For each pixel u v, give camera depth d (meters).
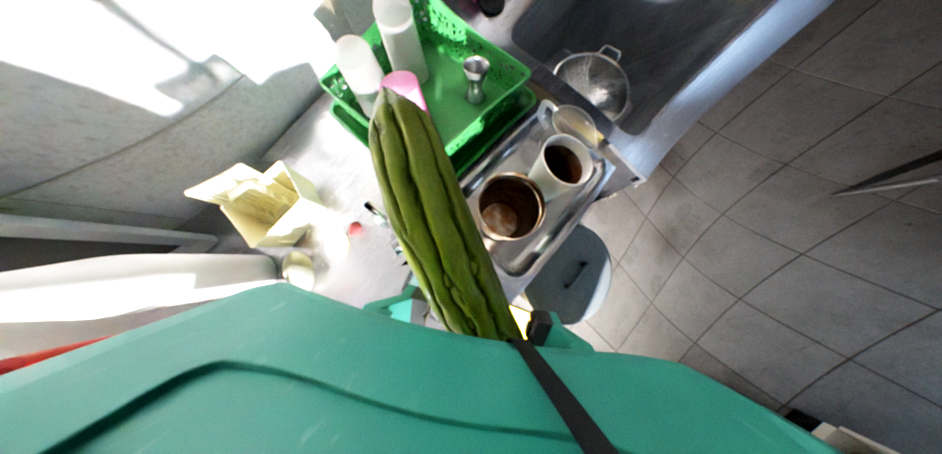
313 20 0.349
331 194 0.399
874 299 1.206
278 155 0.405
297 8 0.332
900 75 1.275
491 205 0.390
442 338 0.075
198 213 0.397
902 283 1.211
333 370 0.051
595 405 0.053
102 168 0.329
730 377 1.176
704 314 1.197
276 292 0.073
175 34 0.292
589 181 0.394
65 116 0.296
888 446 1.166
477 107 0.401
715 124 1.271
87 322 0.276
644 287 1.208
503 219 0.389
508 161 0.398
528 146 0.400
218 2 0.295
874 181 1.243
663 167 1.257
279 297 0.071
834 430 1.072
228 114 0.348
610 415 0.051
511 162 0.398
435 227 0.087
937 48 1.280
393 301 0.106
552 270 0.675
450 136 0.397
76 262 0.240
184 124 0.332
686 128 0.439
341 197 0.398
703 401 0.063
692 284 1.208
